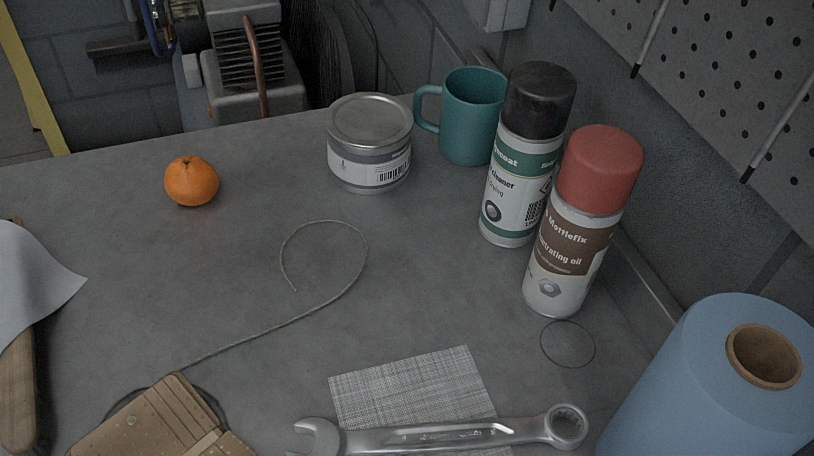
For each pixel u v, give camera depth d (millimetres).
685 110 483
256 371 568
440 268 659
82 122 1972
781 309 397
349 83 1207
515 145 581
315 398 553
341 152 691
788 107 345
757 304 399
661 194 564
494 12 687
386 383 565
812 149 382
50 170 730
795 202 404
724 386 358
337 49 1071
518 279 654
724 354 373
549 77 555
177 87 1671
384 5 1226
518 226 656
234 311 610
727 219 493
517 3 689
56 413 530
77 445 485
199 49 1457
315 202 715
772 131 358
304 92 1227
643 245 607
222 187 724
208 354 572
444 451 519
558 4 653
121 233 670
